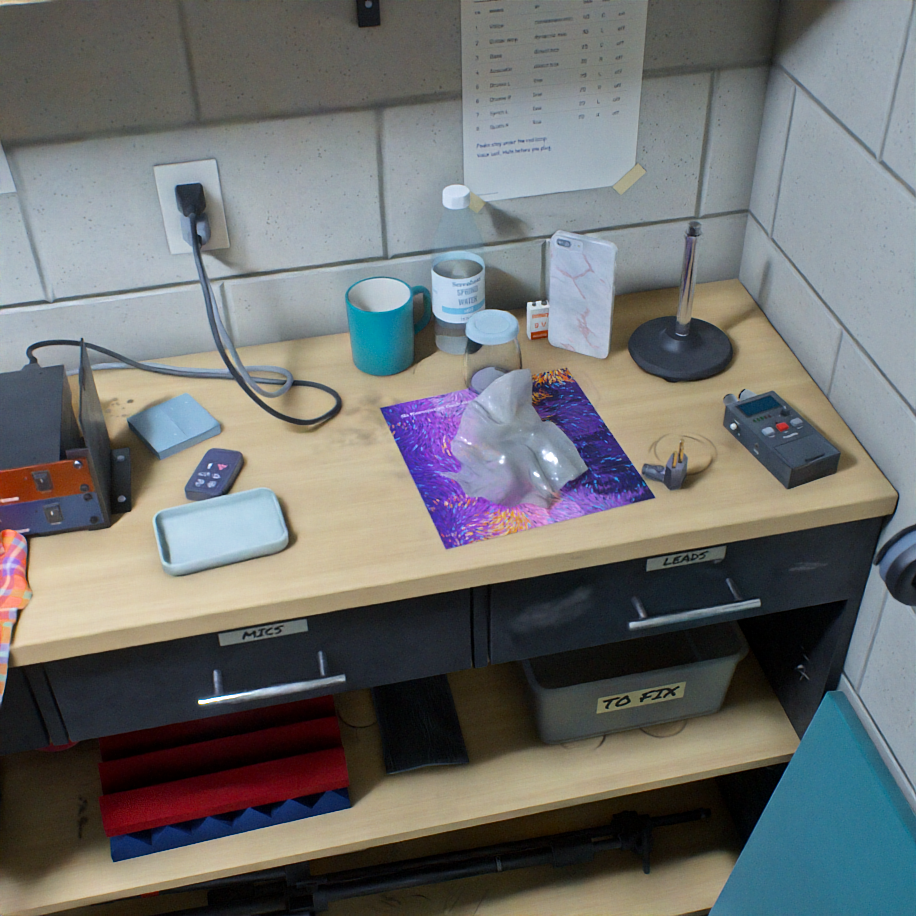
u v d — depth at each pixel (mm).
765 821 1682
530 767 1630
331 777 1538
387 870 1877
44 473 1237
